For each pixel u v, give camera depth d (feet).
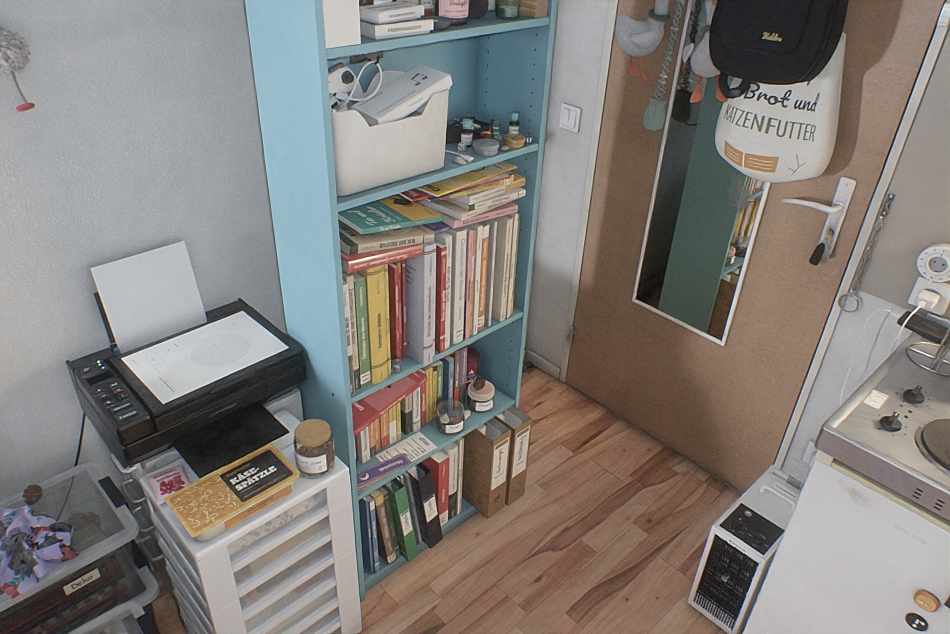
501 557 6.891
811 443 6.843
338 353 4.943
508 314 6.167
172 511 4.501
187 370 5.022
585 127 7.572
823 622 5.146
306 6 3.748
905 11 5.071
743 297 6.852
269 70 4.274
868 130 5.521
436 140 4.738
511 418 6.969
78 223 4.881
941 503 4.125
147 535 6.067
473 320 5.855
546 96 5.275
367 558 6.331
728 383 7.335
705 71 5.888
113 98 4.702
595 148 7.539
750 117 5.752
